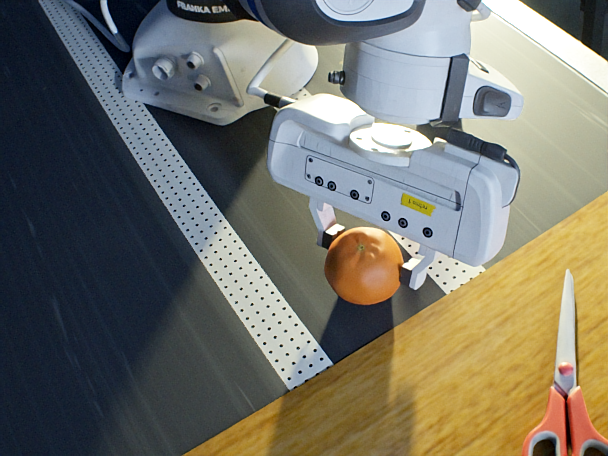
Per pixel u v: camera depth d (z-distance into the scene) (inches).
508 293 24.99
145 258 27.62
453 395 22.95
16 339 25.94
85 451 22.97
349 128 23.00
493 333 24.13
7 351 25.65
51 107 33.87
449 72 20.67
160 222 28.63
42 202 30.06
